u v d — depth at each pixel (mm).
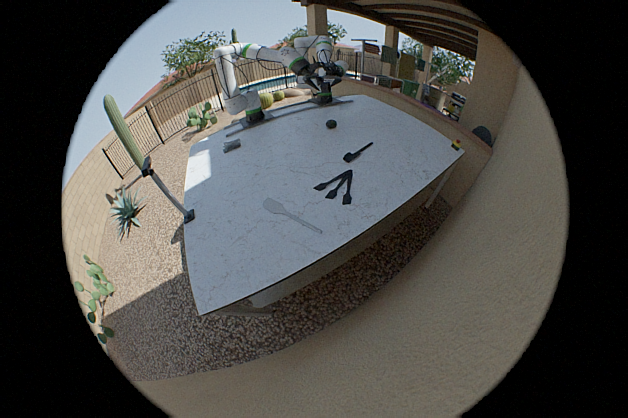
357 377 140
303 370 273
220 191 667
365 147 802
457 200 1416
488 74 635
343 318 904
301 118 1073
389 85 1853
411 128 1006
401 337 189
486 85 798
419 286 389
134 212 1624
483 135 1114
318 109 1184
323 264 1034
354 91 1977
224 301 394
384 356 162
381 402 62
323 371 221
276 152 812
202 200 642
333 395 113
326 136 890
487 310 73
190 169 808
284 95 4013
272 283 436
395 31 1830
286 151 812
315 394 131
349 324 599
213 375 448
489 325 54
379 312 467
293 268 464
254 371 415
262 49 600
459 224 565
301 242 513
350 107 1216
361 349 247
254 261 477
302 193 634
